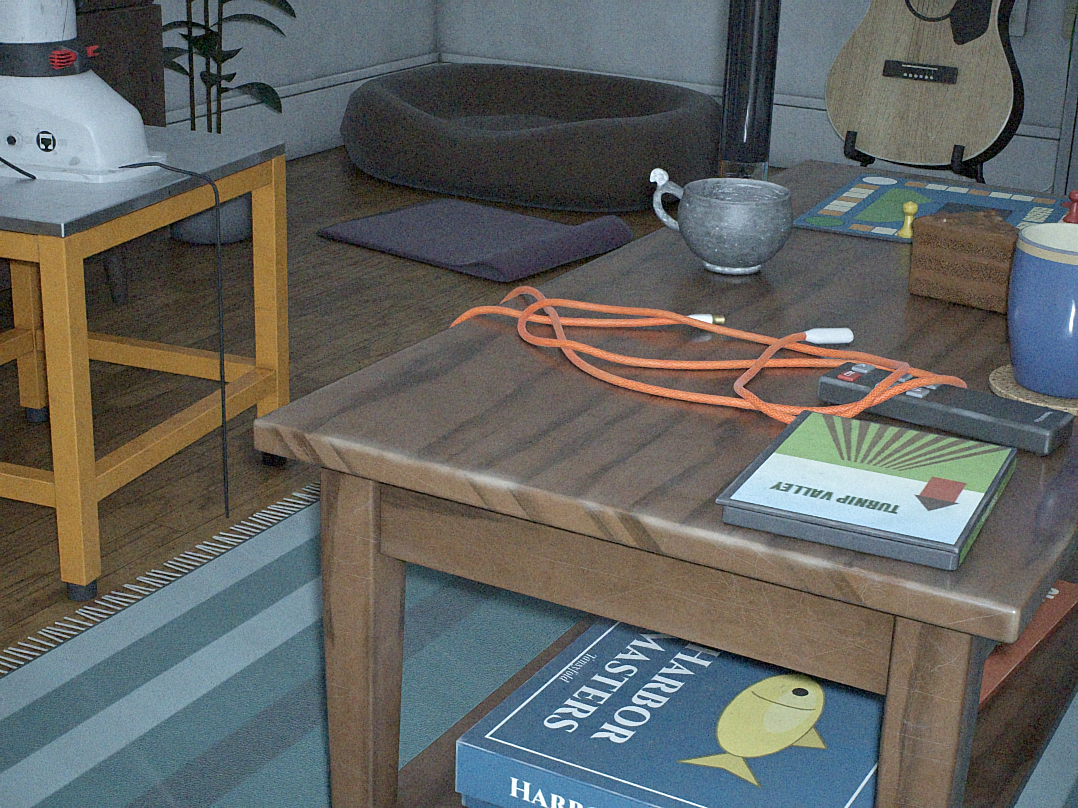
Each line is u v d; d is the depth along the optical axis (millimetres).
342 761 1222
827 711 1287
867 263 1538
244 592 1915
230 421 2421
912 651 975
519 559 1101
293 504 2150
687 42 4143
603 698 1295
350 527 1152
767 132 1560
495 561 1111
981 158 3461
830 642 1008
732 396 1199
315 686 1726
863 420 1120
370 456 1087
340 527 1156
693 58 4147
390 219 3447
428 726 1661
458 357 1258
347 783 1226
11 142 1925
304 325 2841
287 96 3961
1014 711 1404
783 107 4052
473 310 1353
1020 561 960
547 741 1235
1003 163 3838
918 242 1432
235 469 2259
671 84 4015
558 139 3571
